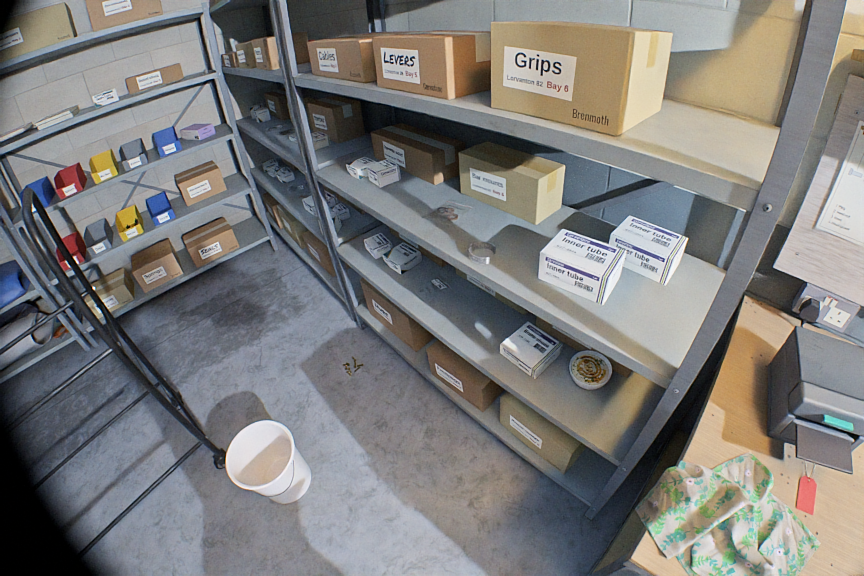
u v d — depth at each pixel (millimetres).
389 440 1400
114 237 1715
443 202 1187
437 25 1220
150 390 898
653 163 481
